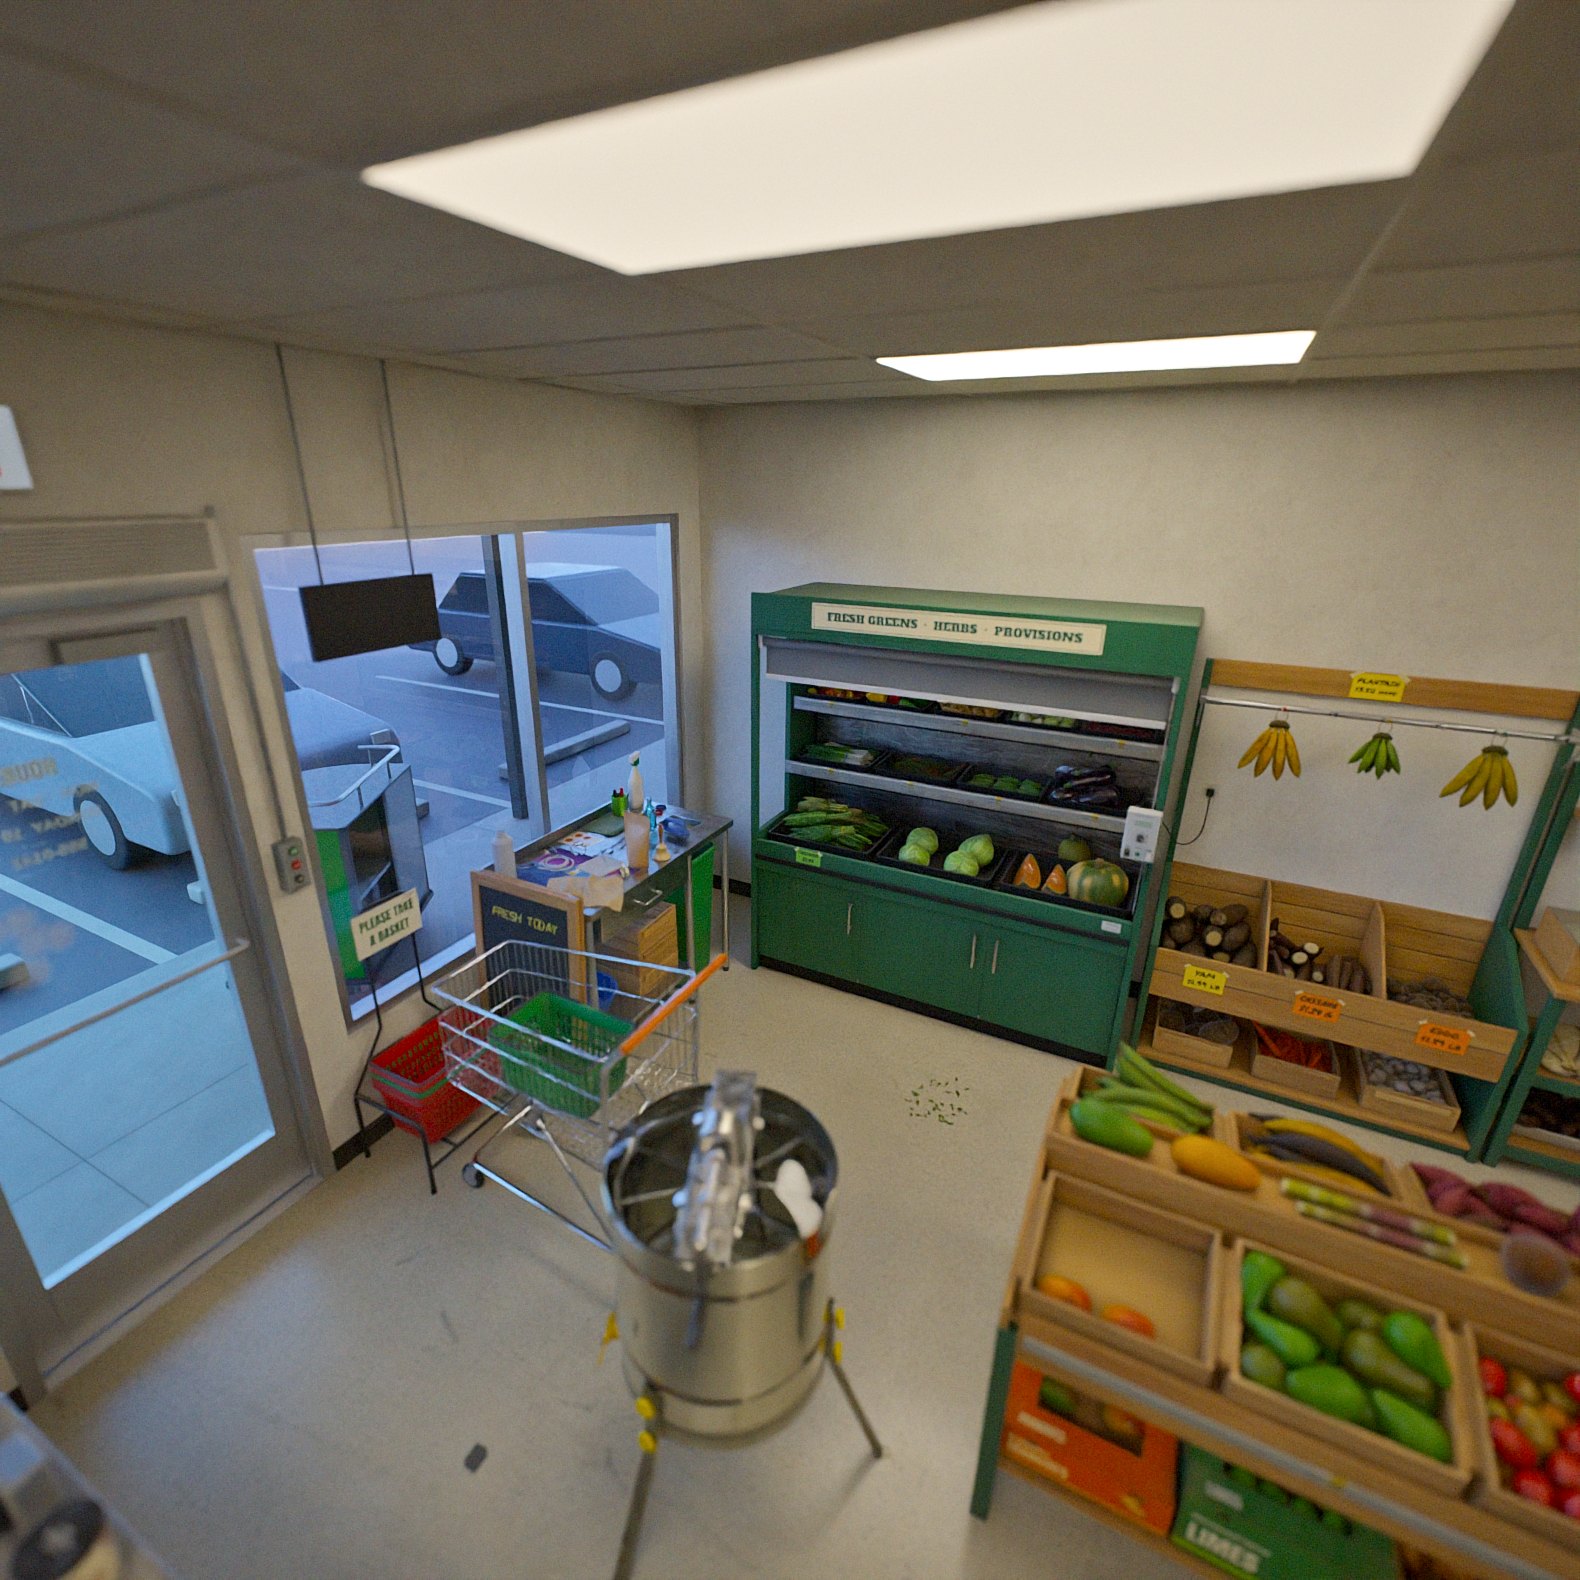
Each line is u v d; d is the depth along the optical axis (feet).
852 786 14.743
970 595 12.320
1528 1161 10.091
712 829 12.864
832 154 3.141
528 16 2.274
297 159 3.252
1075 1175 6.582
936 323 6.568
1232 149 3.066
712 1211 5.467
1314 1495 5.175
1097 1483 6.298
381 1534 6.603
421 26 2.329
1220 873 12.263
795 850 13.059
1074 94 2.644
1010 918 11.629
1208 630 11.388
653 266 4.792
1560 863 10.360
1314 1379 5.067
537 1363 7.892
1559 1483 4.692
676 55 2.475
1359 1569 5.490
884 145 3.053
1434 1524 4.842
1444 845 10.880
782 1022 12.907
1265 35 2.289
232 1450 7.166
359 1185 9.867
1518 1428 4.925
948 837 13.431
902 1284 8.698
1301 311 6.017
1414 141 2.983
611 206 3.753
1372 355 7.954
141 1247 8.338
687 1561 6.452
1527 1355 5.235
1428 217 3.916
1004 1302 5.915
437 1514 6.734
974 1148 10.486
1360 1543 5.626
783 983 13.913
